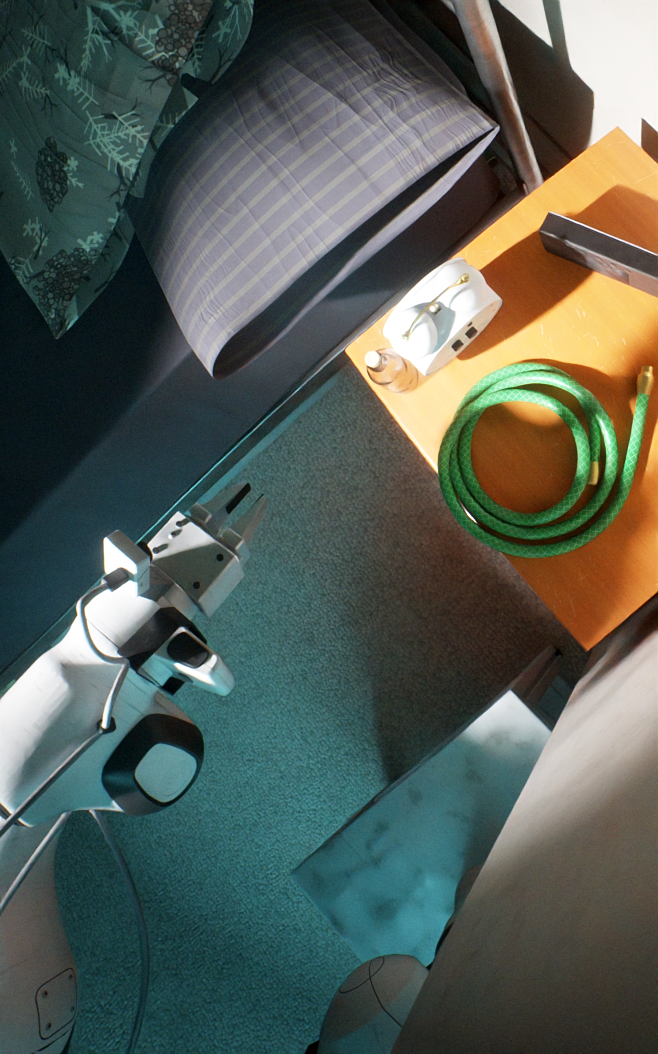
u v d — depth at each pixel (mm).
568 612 730
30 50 754
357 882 772
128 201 848
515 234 845
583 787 390
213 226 782
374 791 1152
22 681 397
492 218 1162
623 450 774
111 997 1042
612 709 561
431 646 1228
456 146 844
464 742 827
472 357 807
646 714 455
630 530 751
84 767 395
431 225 1064
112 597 452
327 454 1329
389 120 814
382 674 1215
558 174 864
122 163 802
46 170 791
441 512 1294
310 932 1071
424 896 767
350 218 823
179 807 1137
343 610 1248
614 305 818
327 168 803
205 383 925
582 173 863
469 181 1053
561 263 833
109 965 1056
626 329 810
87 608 447
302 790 1151
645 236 838
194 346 790
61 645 424
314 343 1061
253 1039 1019
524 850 343
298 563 1274
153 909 1082
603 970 169
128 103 761
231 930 1071
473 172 1047
